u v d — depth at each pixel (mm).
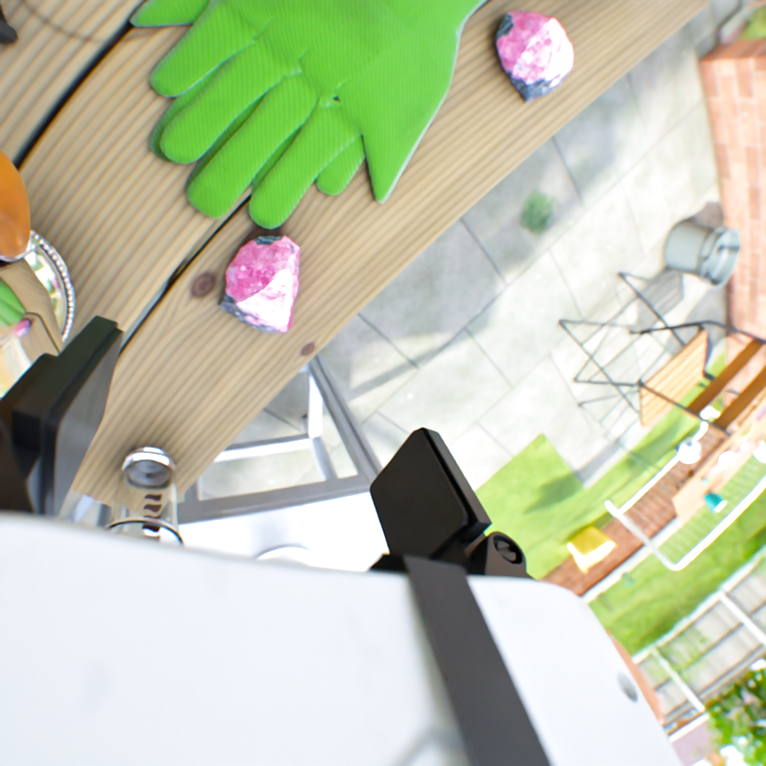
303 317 238
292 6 131
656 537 2909
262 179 182
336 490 667
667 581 5099
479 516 88
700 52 1009
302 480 1521
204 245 199
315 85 160
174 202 175
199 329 218
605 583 2991
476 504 92
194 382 235
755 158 1153
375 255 231
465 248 1200
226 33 133
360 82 162
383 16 144
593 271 1448
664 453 2904
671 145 1219
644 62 982
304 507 631
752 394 930
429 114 186
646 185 1293
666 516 2956
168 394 232
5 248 80
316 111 168
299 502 633
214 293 210
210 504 608
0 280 96
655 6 179
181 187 172
